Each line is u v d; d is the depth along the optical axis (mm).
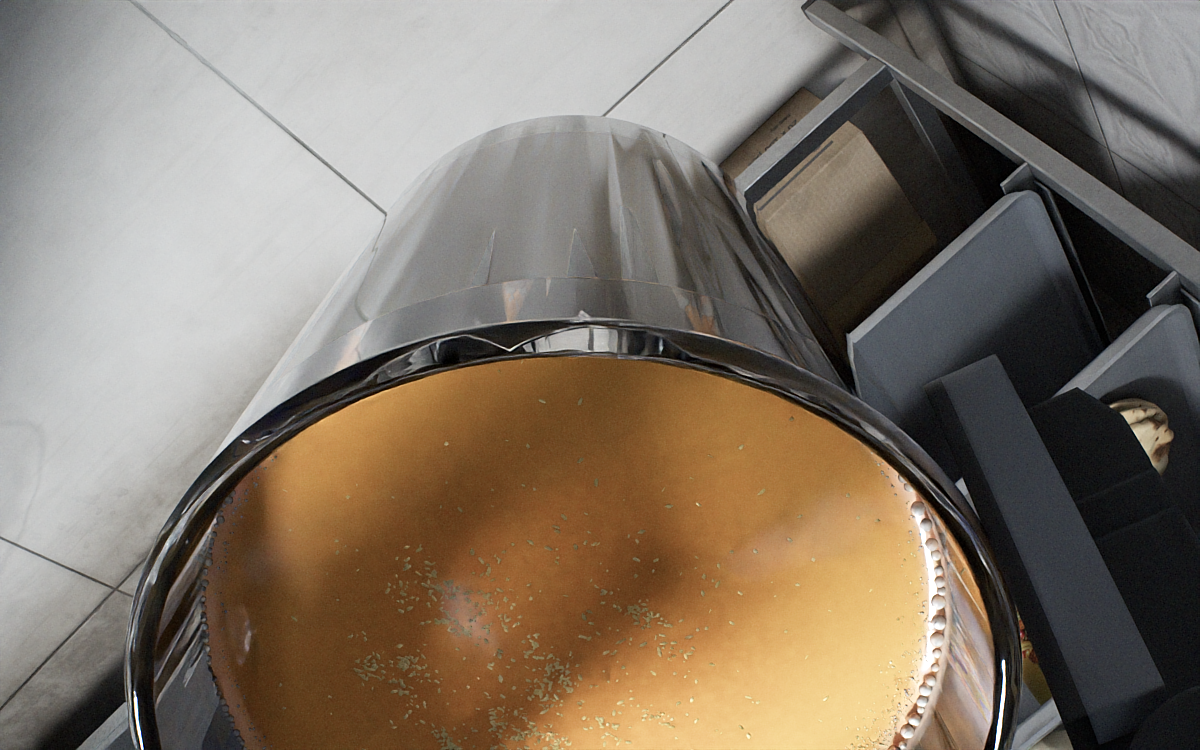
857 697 100
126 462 1256
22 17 917
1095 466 82
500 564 93
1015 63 1230
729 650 97
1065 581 72
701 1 1208
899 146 1466
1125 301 1549
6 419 1152
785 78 1321
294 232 1174
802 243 1317
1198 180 1037
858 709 100
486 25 1121
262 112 1076
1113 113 1098
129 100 1008
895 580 95
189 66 1015
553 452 89
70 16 936
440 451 88
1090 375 869
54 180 1021
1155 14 867
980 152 1538
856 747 102
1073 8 992
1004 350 1149
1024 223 1037
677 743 101
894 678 99
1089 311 1175
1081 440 85
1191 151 1003
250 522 90
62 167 1017
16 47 930
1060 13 1025
